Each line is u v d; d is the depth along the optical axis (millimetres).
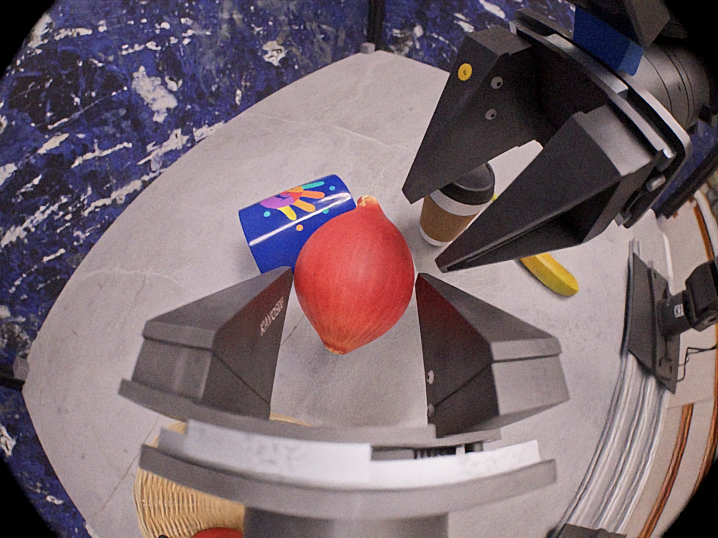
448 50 500
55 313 237
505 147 127
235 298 90
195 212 323
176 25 211
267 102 446
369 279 130
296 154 375
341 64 536
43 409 166
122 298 262
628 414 212
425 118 435
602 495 163
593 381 239
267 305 109
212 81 333
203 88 328
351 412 230
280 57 410
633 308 258
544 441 212
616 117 51
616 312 282
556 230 108
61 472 130
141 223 313
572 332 269
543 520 164
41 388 180
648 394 203
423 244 314
